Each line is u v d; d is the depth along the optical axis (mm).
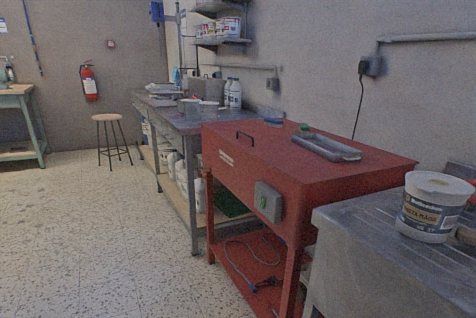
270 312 1318
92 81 3649
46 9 3262
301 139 1125
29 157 3222
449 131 964
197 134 1603
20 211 2417
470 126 905
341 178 844
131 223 2312
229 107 2230
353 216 719
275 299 1392
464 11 858
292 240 895
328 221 695
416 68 1022
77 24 3455
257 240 1849
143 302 1570
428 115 1016
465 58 881
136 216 2417
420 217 600
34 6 3202
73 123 3880
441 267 543
